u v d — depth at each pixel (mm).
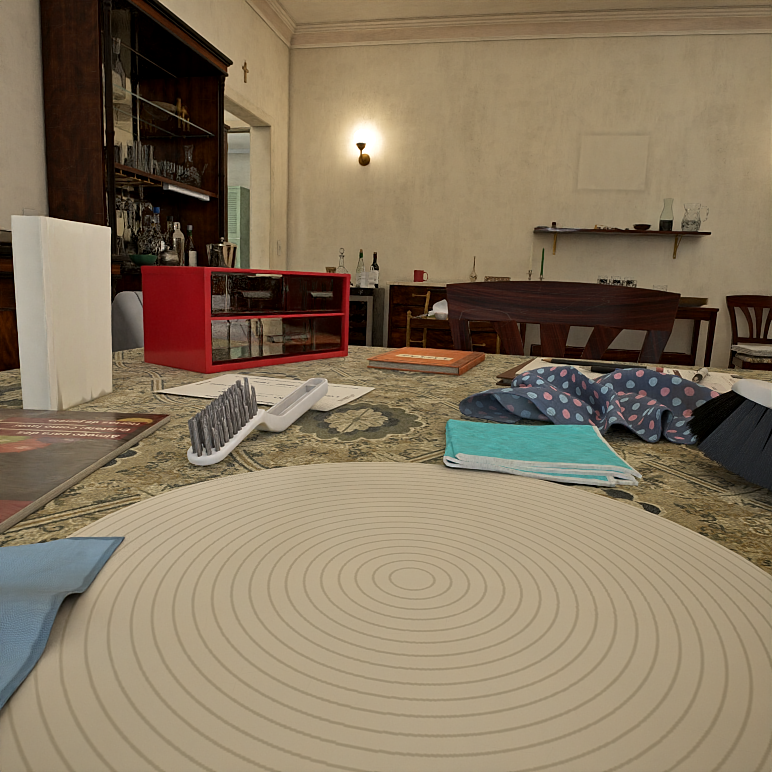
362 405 631
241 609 228
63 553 262
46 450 411
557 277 4865
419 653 205
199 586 243
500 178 4828
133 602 229
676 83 4453
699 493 391
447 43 4739
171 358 833
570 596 246
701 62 4395
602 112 4592
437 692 185
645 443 516
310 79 5006
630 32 4445
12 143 2295
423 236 5031
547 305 1317
